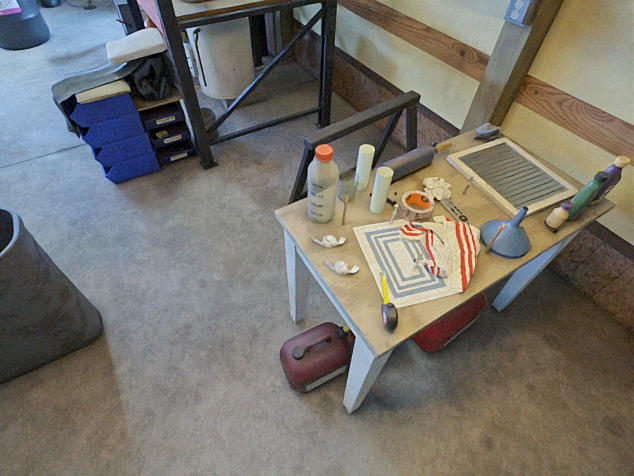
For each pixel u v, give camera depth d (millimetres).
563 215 1072
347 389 1347
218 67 2740
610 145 1503
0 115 2952
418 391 1556
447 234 1074
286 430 1453
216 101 3126
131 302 1828
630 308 1700
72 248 2053
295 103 3115
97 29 4153
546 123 1702
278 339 1705
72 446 1409
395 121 1945
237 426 1461
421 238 1084
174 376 1589
